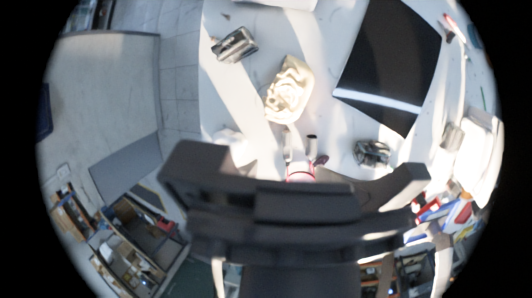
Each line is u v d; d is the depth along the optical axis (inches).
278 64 11.30
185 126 53.93
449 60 6.68
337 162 13.05
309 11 9.22
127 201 90.32
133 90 39.38
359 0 7.80
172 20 39.99
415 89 8.89
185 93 49.15
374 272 55.59
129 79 36.55
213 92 13.23
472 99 6.51
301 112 12.26
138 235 84.31
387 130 11.02
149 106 48.23
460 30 4.39
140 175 50.74
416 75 8.46
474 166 5.62
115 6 39.20
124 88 35.43
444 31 5.52
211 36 11.40
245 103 12.98
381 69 9.28
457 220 10.49
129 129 40.41
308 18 9.47
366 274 56.63
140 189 83.32
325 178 5.26
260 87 12.24
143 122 46.49
